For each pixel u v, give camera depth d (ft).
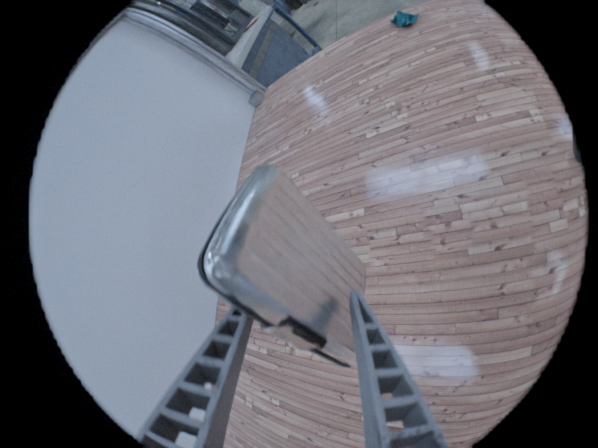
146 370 1.181
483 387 0.544
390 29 1.457
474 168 0.841
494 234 0.723
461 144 0.905
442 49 1.087
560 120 0.520
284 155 1.774
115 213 1.279
